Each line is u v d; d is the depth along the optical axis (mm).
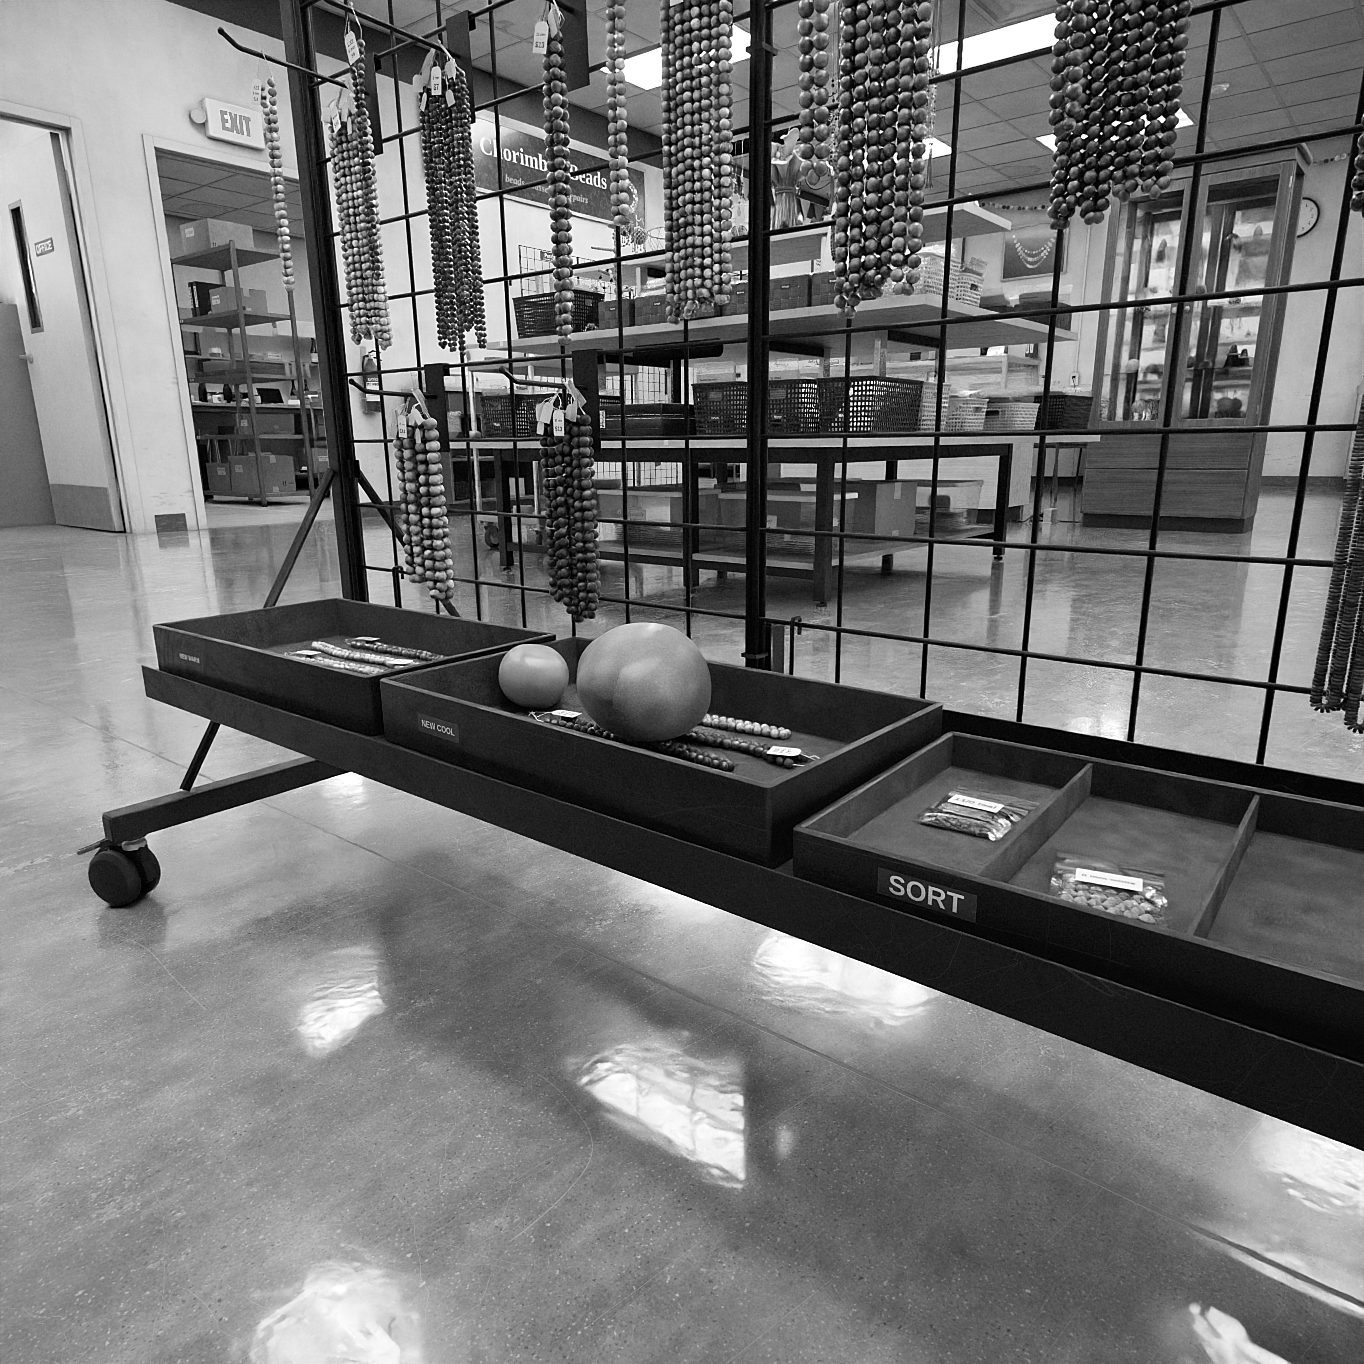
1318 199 8564
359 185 966
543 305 3648
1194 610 2711
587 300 3454
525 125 7001
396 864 1120
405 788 700
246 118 5421
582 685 636
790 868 509
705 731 734
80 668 2125
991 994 426
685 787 530
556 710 760
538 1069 752
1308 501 7078
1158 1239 590
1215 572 3461
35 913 1014
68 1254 588
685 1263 575
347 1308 548
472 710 650
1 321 5655
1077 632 2421
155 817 1021
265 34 5486
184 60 5179
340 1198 627
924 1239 591
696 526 821
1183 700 1788
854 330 693
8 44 4583
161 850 1167
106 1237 600
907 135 607
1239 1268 570
